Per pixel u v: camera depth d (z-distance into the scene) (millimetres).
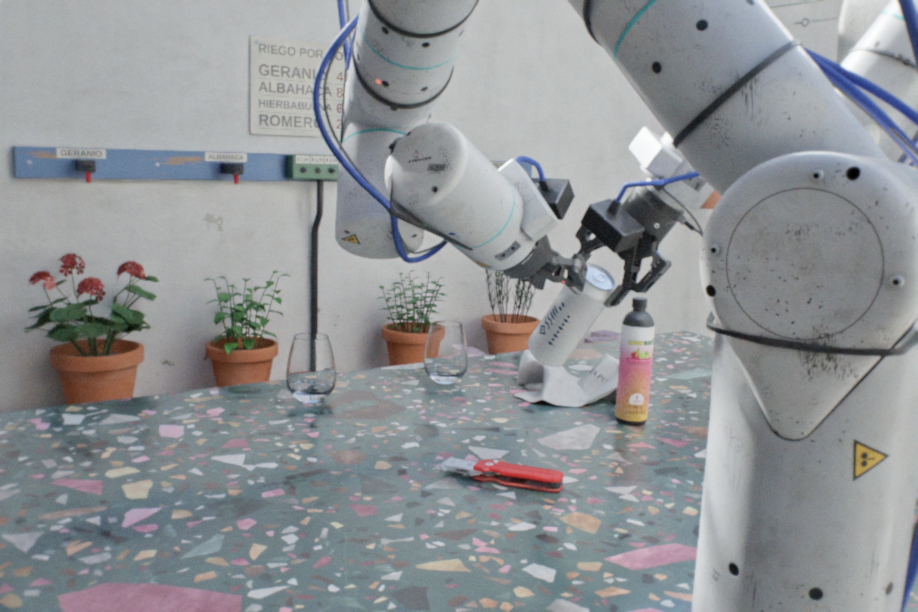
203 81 1806
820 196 431
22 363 1696
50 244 1689
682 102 559
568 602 822
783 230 444
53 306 1711
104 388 1613
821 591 471
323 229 2016
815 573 470
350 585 841
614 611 808
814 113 533
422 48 782
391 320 2160
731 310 466
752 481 484
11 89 1606
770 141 538
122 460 1156
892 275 416
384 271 2126
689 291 2765
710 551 519
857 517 462
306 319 2027
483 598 825
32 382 1712
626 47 582
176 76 1773
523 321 2277
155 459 1165
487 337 2212
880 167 440
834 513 463
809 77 536
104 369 1591
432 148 861
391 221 883
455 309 2264
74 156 1668
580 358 1865
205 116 1820
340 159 837
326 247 2027
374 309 2127
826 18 2937
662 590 851
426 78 828
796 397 454
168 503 1020
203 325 1889
